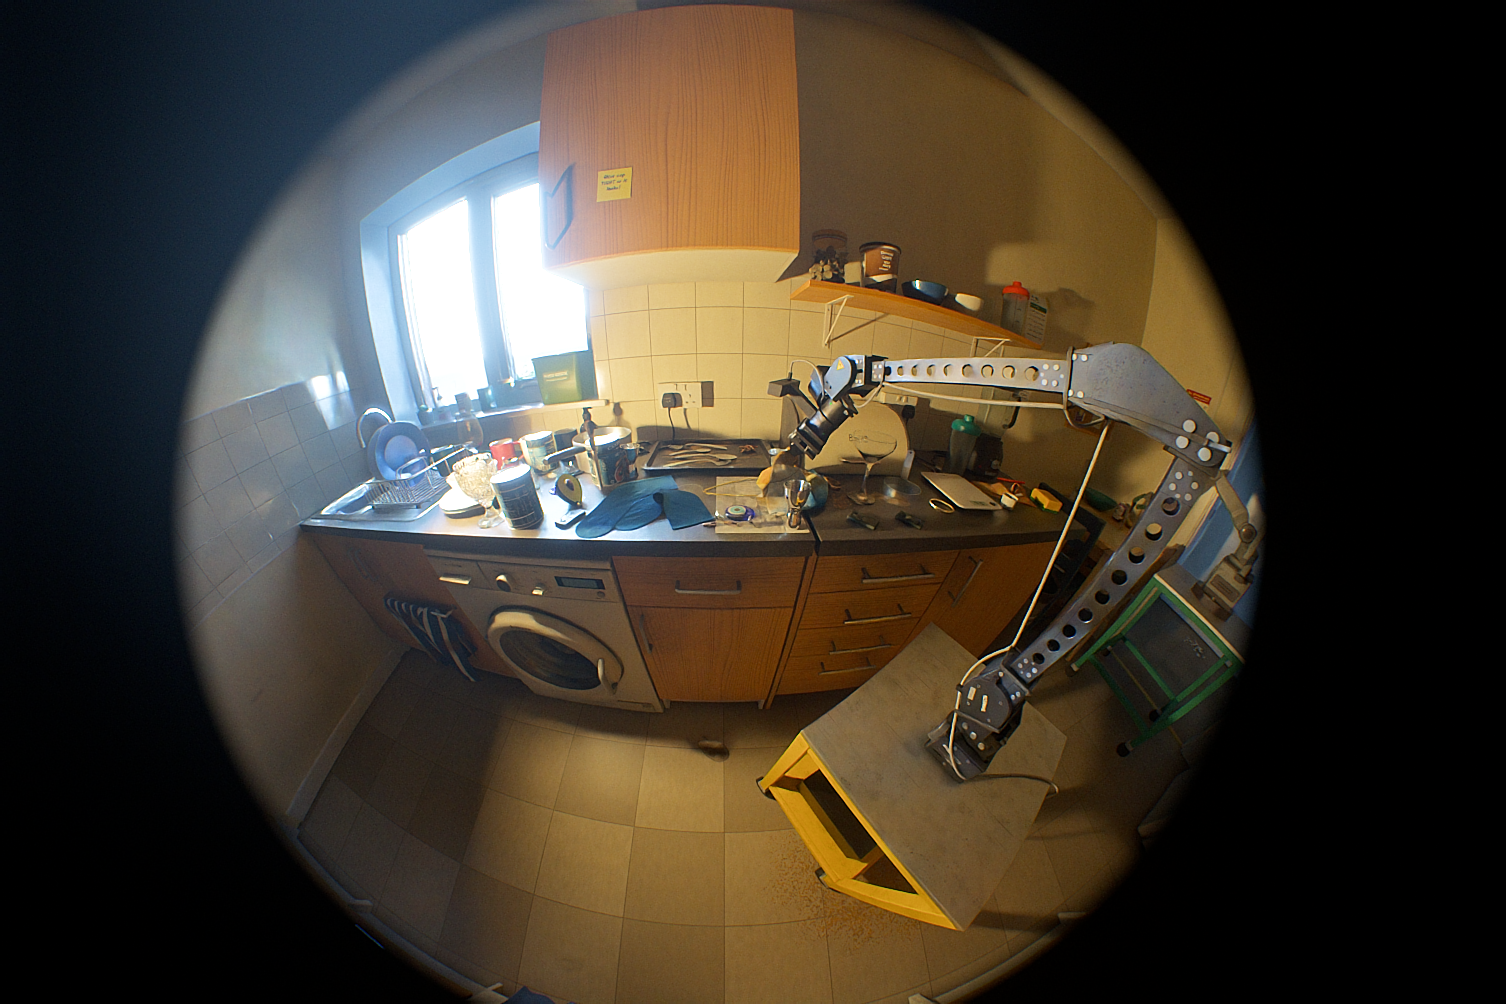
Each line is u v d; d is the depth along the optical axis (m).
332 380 0.606
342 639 0.662
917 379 0.328
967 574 0.616
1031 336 0.700
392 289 0.689
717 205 0.407
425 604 0.703
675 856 0.544
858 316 0.769
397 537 0.518
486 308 0.839
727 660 0.752
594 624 0.663
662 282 0.717
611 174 0.356
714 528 0.535
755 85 0.239
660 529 0.532
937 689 0.398
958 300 0.580
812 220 0.613
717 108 0.276
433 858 0.336
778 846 0.567
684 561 0.555
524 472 0.512
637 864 0.511
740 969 0.243
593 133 0.294
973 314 0.587
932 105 0.298
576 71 0.187
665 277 0.666
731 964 0.257
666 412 0.958
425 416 0.981
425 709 0.799
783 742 0.883
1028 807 0.178
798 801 0.566
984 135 0.311
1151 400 0.075
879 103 0.341
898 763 0.305
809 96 0.363
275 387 0.349
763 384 0.906
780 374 0.886
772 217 0.418
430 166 0.363
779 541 0.501
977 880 0.127
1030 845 0.321
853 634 0.727
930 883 0.148
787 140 0.316
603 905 0.384
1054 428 0.893
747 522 0.550
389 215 0.459
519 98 0.299
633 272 0.592
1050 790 0.442
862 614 0.679
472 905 0.264
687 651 0.728
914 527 0.528
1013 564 0.605
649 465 0.783
